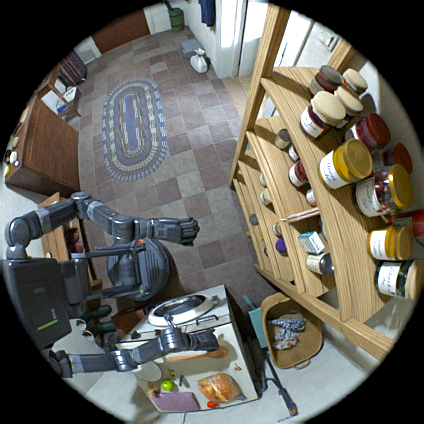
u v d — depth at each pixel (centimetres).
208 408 70.5
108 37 162.8
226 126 174.0
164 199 167.5
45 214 46.4
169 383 68.5
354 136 33.2
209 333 62.4
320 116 30.8
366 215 35.5
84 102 180.5
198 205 166.9
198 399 71.4
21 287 30.8
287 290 80.8
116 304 158.5
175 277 161.4
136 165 170.1
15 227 33.2
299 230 68.9
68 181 146.3
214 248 163.6
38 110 95.5
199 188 168.3
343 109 29.1
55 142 127.1
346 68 37.4
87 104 180.0
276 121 73.1
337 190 38.8
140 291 127.8
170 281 160.9
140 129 173.8
